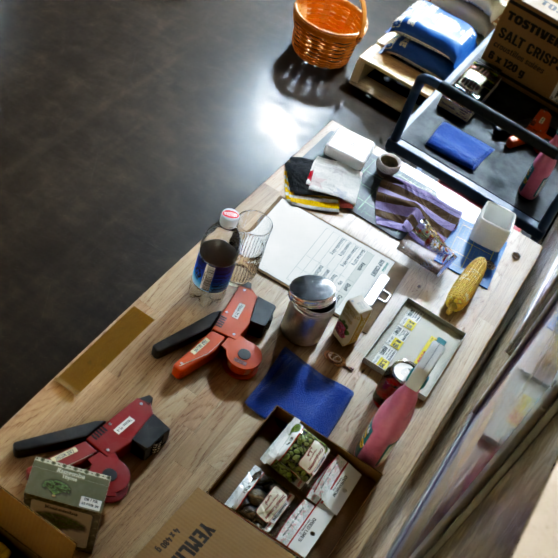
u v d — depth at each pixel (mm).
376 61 3926
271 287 1885
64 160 3250
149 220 3165
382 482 1644
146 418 1562
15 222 3001
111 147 3357
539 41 2826
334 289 1755
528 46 2855
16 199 3069
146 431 1541
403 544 1047
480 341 1938
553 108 2932
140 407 1574
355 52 4201
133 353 1689
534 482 533
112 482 1464
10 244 2934
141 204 3205
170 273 1840
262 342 1786
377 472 1614
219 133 3564
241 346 1720
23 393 2589
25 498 1313
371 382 1790
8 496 1224
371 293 1929
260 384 1714
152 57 3781
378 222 2092
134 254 3046
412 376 1489
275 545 1347
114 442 1516
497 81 2883
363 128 3826
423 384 1522
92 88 3552
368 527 1575
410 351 1863
